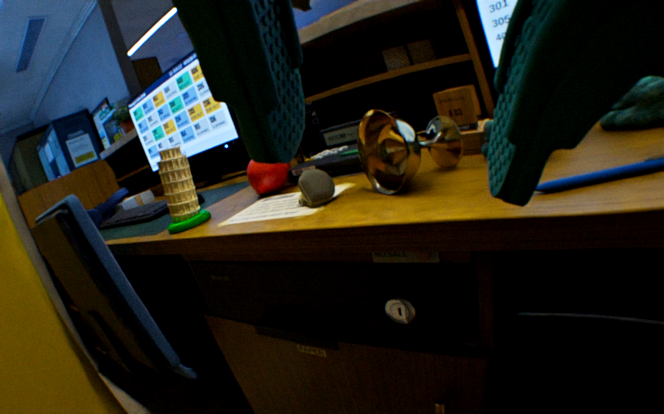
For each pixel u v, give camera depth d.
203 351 0.771
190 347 0.799
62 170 3.620
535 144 0.056
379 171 0.393
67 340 0.987
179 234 0.552
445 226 0.254
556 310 0.814
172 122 1.109
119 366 1.743
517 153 0.061
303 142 0.772
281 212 0.447
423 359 0.356
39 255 1.527
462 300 0.336
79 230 0.580
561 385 0.685
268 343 0.547
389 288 0.344
